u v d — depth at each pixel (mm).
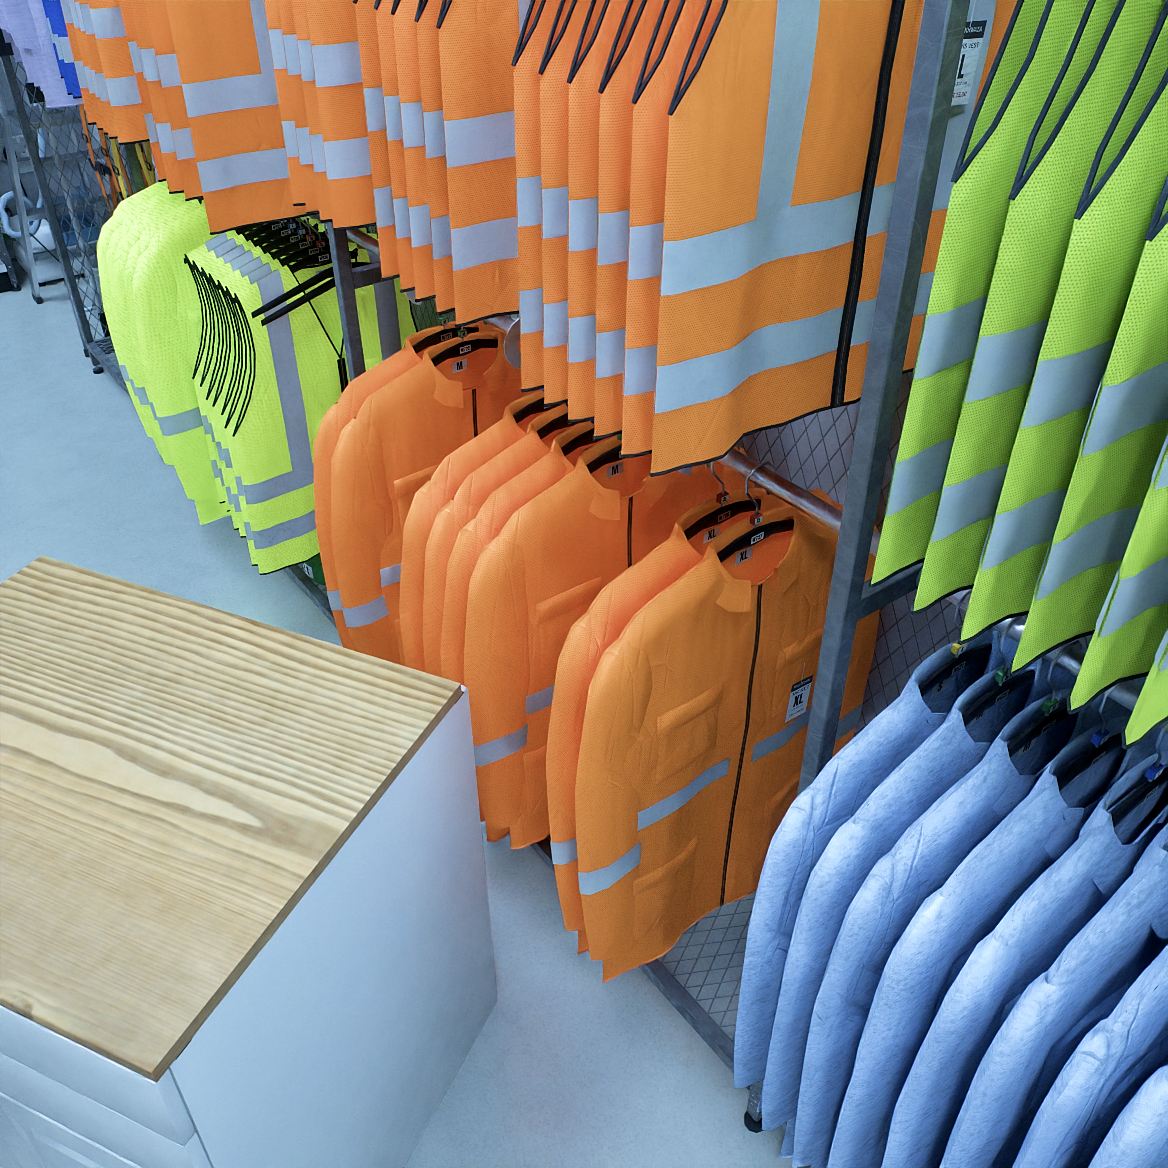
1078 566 814
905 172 884
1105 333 742
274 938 1209
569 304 1133
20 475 3469
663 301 1012
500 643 1630
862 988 1196
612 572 1708
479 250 1324
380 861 1405
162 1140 1163
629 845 1598
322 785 1352
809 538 1486
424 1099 1761
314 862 1258
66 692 1493
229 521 3247
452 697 1486
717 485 1759
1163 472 684
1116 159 655
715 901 1886
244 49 1780
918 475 886
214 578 3021
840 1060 1256
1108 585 850
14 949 1169
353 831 1318
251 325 2234
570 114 1023
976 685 1189
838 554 1115
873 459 1032
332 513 1900
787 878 1201
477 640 1611
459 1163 1757
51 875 1246
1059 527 759
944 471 905
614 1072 1876
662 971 1894
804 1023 1286
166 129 1952
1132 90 650
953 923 1068
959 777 1195
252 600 2940
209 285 2347
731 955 2056
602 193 1030
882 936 1142
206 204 1873
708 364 1074
